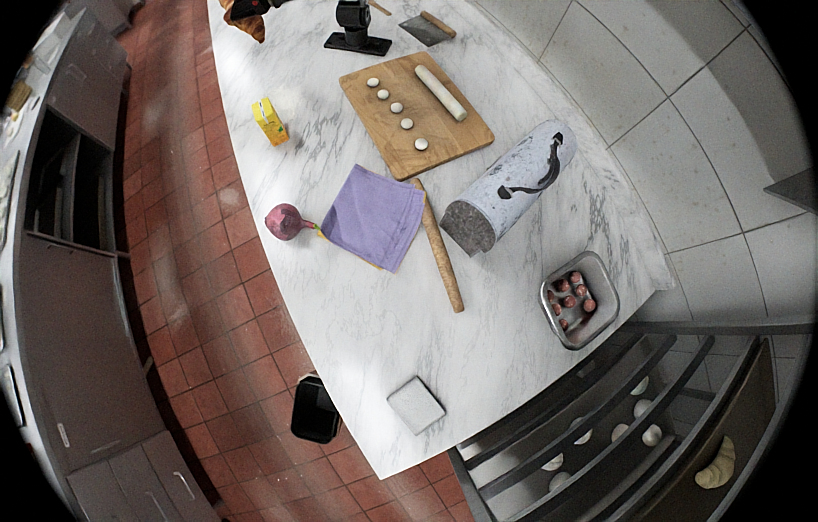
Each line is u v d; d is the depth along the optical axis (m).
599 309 0.492
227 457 1.110
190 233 1.375
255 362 1.245
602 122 0.515
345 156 0.569
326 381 0.470
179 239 1.365
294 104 0.599
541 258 0.536
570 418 0.515
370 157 0.570
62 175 0.906
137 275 1.302
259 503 1.054
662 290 0.526
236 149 0.568
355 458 1.159
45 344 0.538
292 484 1.102
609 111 0.481
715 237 0.346
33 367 0.440
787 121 0.140
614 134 0.500
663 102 0.350
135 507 0.534
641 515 0.173
